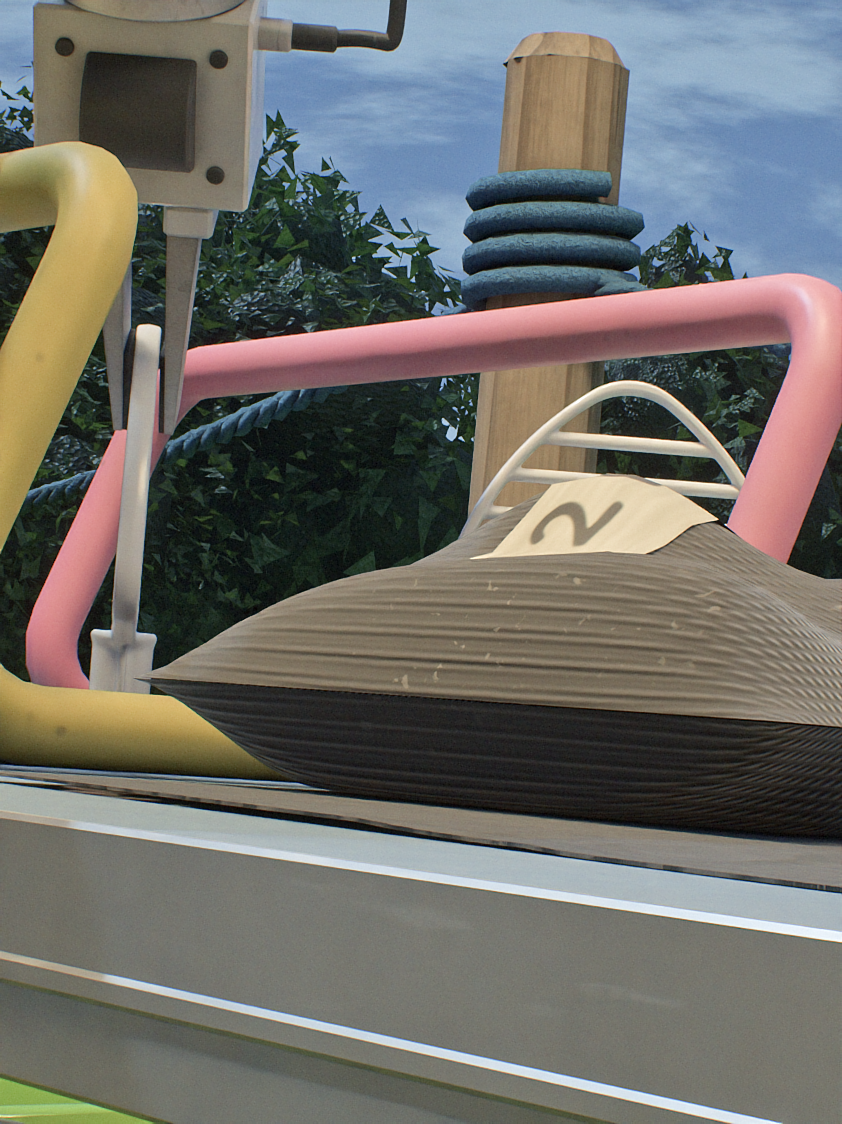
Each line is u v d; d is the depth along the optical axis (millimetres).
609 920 366
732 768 614
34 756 785
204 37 985
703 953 352
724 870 473
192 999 437
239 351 1242
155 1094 444
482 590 666
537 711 640
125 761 802
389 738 672
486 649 656
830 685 616
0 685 775
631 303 1022
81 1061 462
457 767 662
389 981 401
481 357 1097
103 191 802
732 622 625
